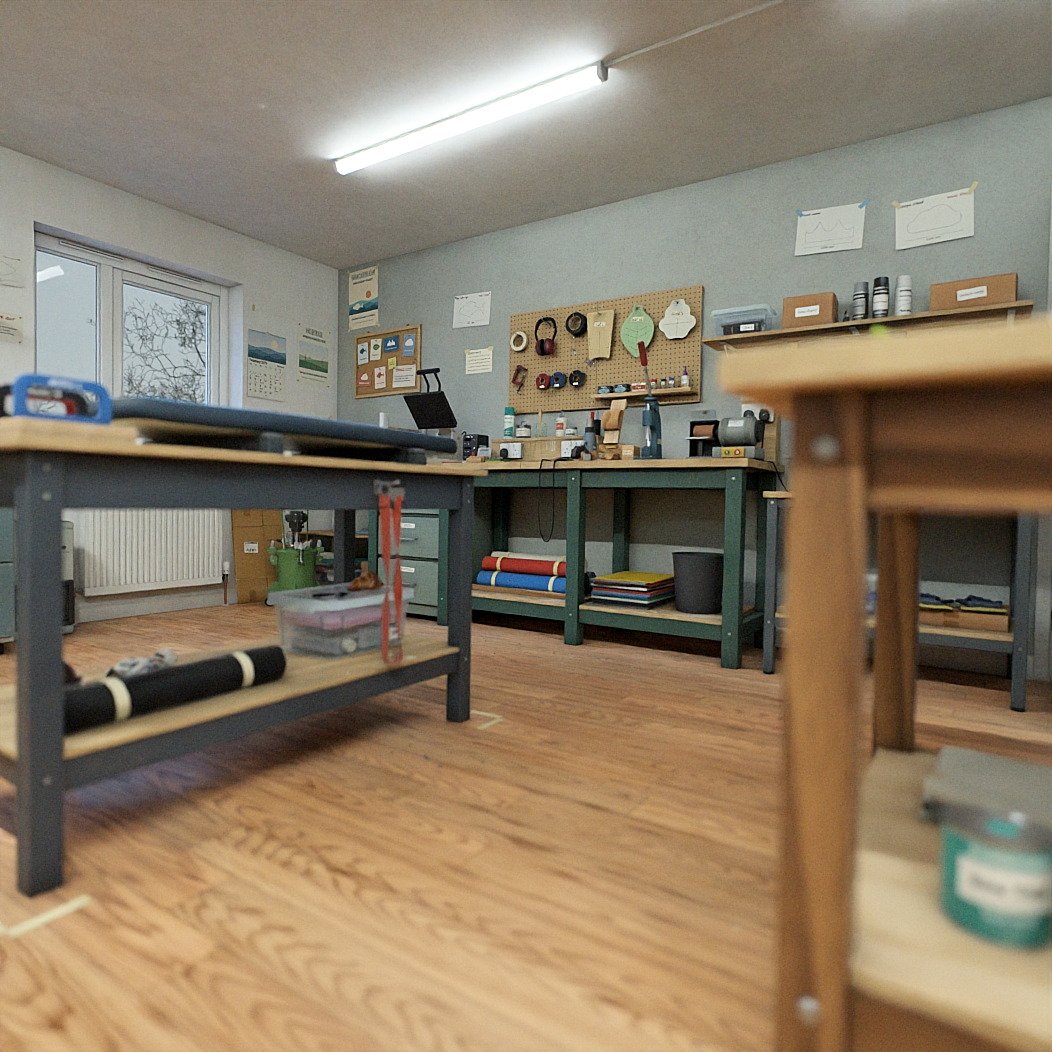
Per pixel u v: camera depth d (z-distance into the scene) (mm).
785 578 3449
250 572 4576
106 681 1409
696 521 3697
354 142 3322
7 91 2949
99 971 1028
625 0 2349
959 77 2736
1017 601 2420
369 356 5017
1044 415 602
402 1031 923
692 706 2419
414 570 3984
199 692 1552
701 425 3255
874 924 766
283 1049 890
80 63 2748
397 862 1350
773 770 1851
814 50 2589
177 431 1636
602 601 3403
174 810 1555
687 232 3703
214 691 1588
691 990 1011
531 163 3498
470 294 4508
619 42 2564
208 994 985
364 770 1801
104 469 1295
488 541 4267
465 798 1644
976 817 794
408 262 4807
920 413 654
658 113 3028
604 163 3485
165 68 2770
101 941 1097
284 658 1753
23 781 1211
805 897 705
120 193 3888
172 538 4103
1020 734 2182
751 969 1058
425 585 3940
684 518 3734
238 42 2603
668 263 3764
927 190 3091
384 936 1122
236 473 1524
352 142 3323
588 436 3675
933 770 1216
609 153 3384
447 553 3835
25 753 1205
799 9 2376
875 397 674
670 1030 933
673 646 3421
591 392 4003
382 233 4462
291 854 1373
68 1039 900
